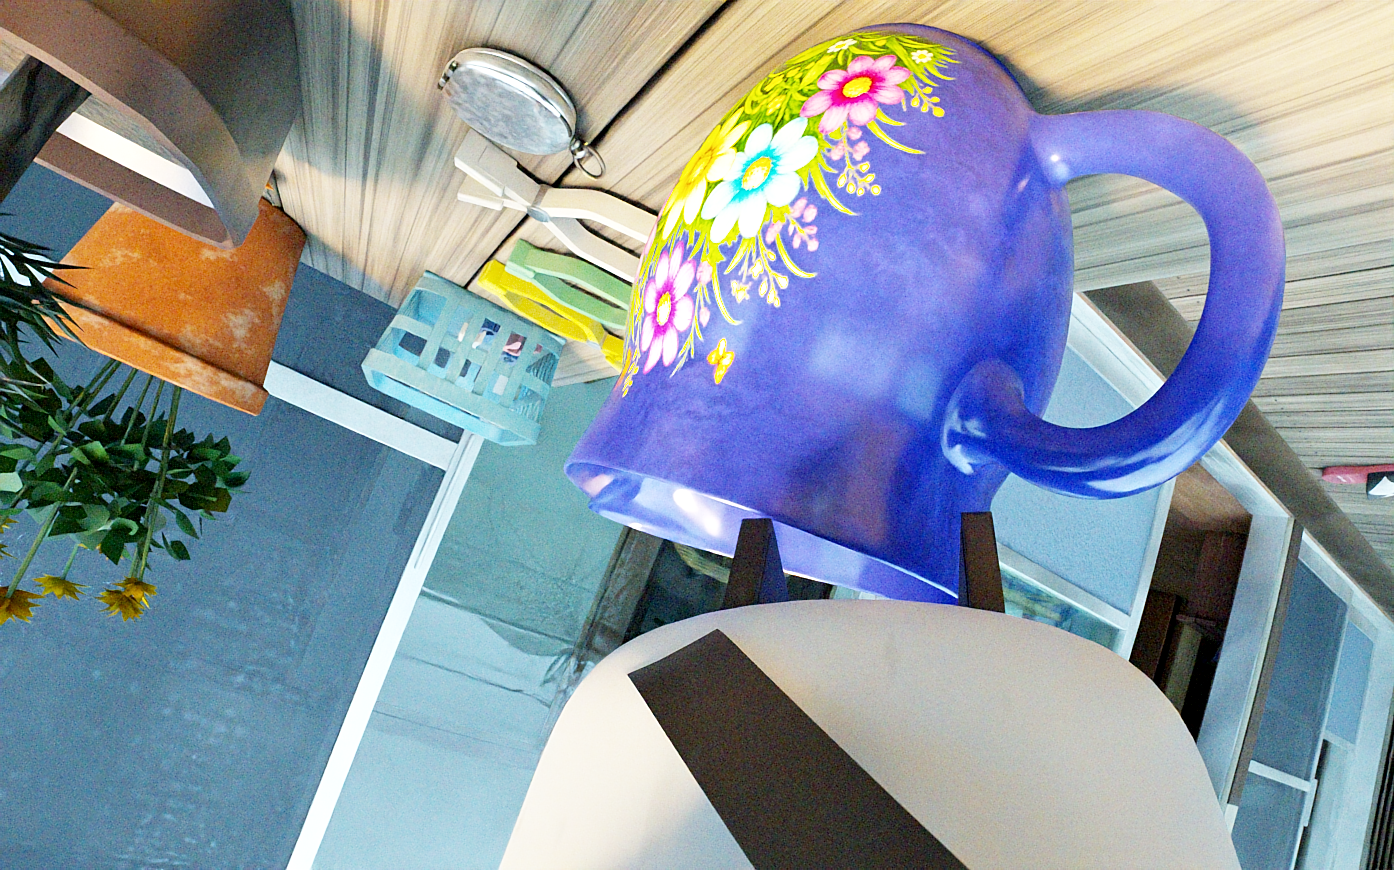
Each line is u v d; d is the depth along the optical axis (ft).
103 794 2.447
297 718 2.790
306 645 2.825
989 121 0.414
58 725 2.381
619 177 0.896
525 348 1.746
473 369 2.273
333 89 0.924
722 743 0.177
